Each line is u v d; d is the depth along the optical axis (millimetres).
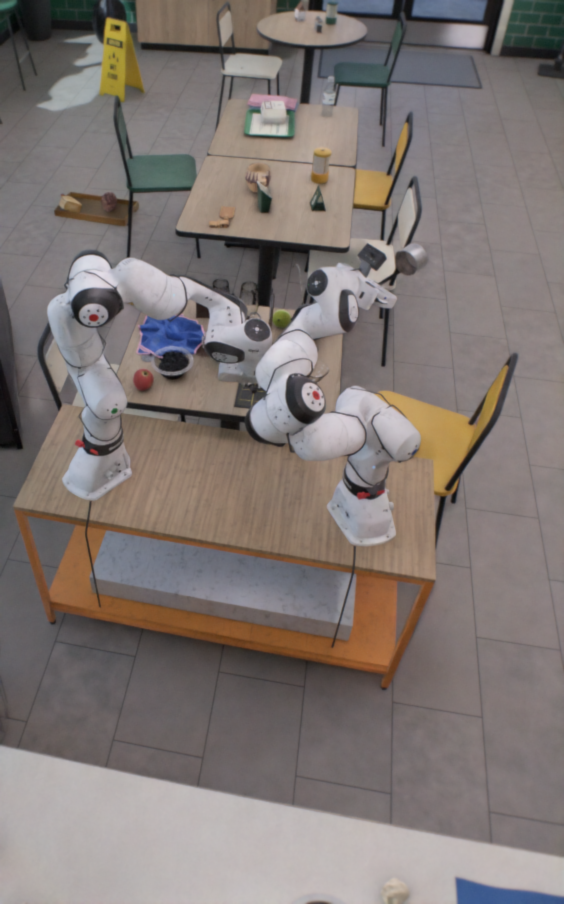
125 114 5836
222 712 2371
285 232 3065
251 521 2067
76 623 2608
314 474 2189
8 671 2478
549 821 2116
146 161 4203
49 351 2472
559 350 3672
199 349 2517
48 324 2471
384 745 2287
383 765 2242
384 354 3540
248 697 2407
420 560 1966
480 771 2223
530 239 4436
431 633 2563
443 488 2439
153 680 2452
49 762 1395
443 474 2486
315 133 3777
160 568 2476
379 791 2187
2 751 1410
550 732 2304
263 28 5048
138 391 2369
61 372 2585
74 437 2307
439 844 1283
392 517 2071
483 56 6803
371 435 1826
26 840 1296
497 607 2632
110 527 2080
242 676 2460
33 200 4828
